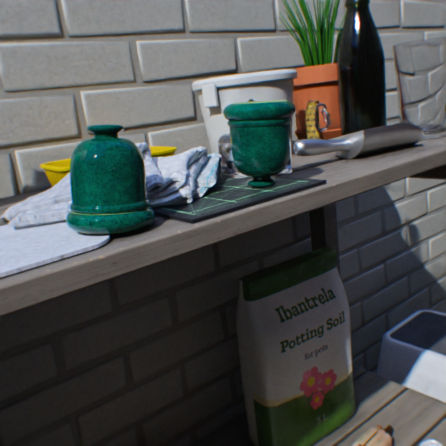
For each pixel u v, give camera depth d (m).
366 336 1.326
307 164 0.665
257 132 0.486
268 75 0.701
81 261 0.354
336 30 1.113
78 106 0.765
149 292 0.882
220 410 1.027
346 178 0.536
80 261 0.354
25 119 0.715
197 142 0.908
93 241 0.385
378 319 1.354
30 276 0.333
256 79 0.698
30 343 0.761
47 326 0.773
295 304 0.877
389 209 1.322
